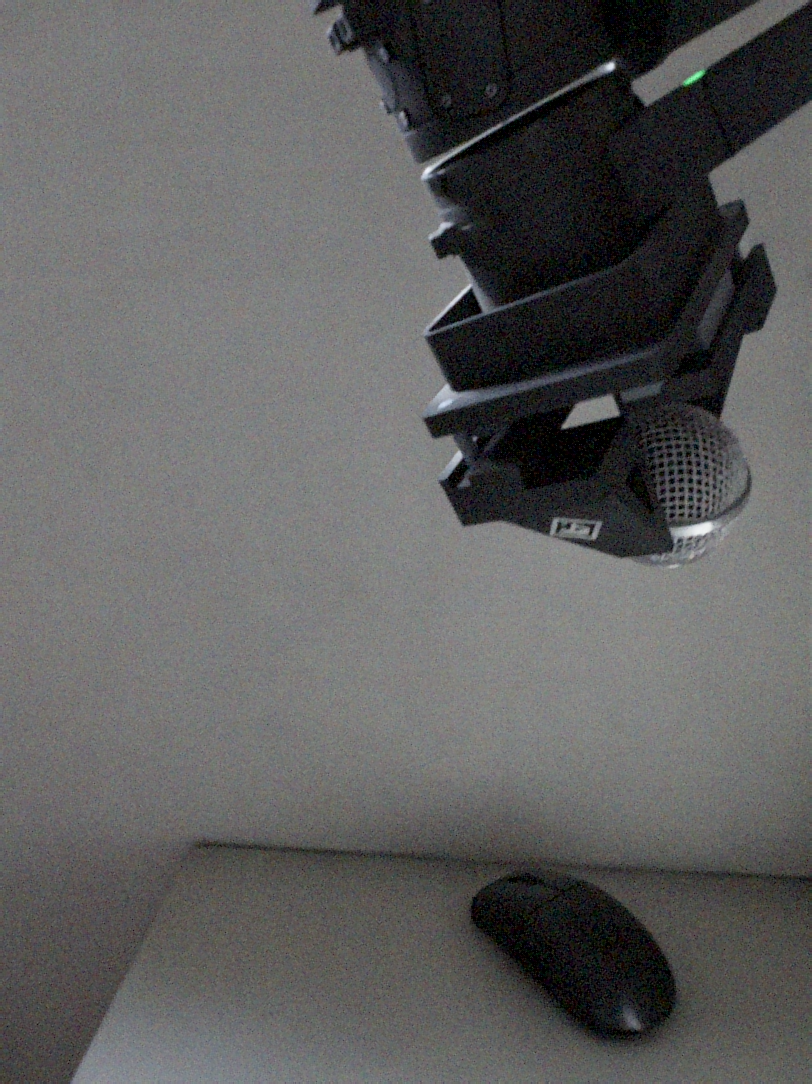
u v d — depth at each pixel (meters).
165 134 0.440
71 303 0.468
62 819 0.566
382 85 0.211
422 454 0.476
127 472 0.494
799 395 0.450
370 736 0.529
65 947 0.596
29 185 0.453
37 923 0.592
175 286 0.461
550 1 0.189
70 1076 0.630
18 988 0.611
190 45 0.427
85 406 0.484
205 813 0.555
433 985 0.444
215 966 0.456
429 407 0.233
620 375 0.194
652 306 0.196
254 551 0.501
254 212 0.447
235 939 0.475
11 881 0.584
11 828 0.571
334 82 0.426
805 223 0.427
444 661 0.511
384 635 0.509
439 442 0.473
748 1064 0.400
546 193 0.203
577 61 0.194
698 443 0.246
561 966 0.424
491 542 0.487
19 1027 0.621
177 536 0.502
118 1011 0.427
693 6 0.204
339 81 0.426
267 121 0.434
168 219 0.452
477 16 0.187
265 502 0.492
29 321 0.473
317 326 0.461
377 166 0.436
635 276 0.192
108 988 0.604
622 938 0.430
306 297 0.457
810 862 0.529
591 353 0.206
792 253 0.431
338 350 0.464
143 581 0.512
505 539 0.486
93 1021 0.613
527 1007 0.431
